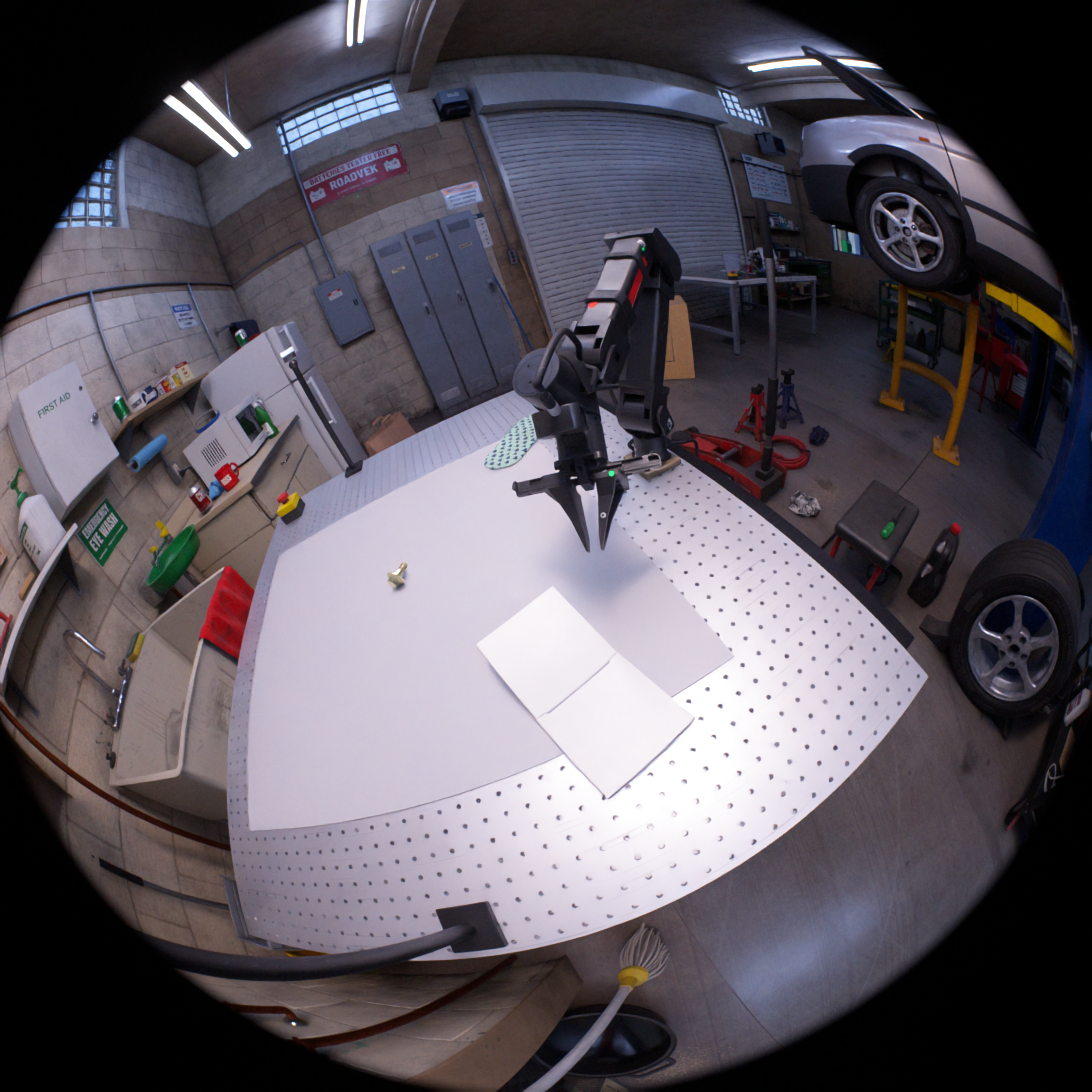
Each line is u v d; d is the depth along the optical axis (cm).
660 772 29.3
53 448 27.5
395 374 320.0
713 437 178.5
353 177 179.8
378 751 37.3
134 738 38.1
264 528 117.7
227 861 44.6
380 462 100.8
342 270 237.1
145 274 71.2
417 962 46.0
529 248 282.3
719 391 237.8
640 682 36.1
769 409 120.9
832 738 24.8
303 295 234.6
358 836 28.7
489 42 84.1
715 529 49.9
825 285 386.0
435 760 35.4
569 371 35.9
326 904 20.6
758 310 401.4
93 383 50.8
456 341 285.7
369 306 269.6
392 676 45.6
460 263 244.0
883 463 142.3
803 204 305.1
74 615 35.8
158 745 45.7
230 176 111.0
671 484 59.5
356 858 26.3
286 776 35.2
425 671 45.1
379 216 217.9
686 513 53.8
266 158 119.6
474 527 64.7
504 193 242.8
